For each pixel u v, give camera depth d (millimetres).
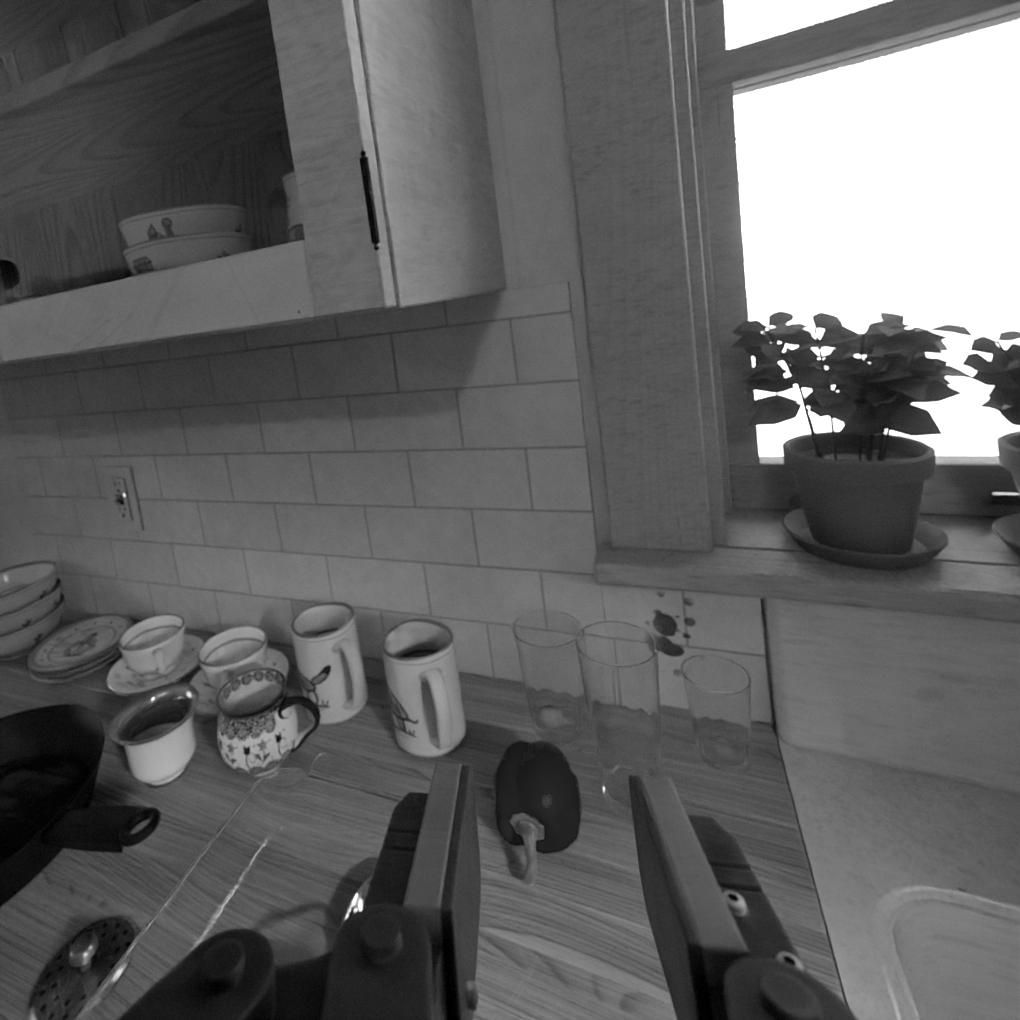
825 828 514
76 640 963
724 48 663
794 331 573
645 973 430
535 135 634
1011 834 496
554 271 650
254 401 853
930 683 536
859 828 511
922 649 534
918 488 532
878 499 532
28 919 539
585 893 485
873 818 518
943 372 539
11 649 958
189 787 654
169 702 714
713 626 633
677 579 588
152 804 639
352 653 684
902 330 544
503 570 728
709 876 83
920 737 547
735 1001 65
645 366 607
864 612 547
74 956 473
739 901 82
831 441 619
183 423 922
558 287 643
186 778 667
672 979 86
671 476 614
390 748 666
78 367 1008
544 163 635
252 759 628
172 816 619
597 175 596
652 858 91
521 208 654
